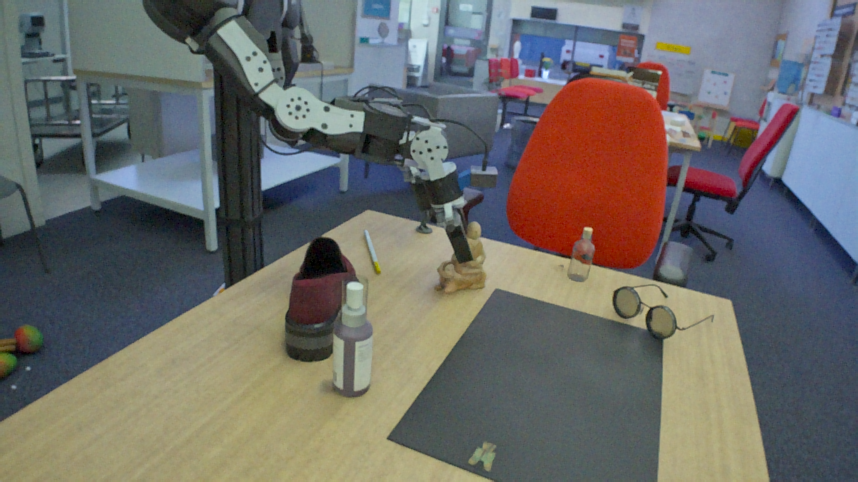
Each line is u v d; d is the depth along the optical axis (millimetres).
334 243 760
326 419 577
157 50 2245
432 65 10067
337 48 3298
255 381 624
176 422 544
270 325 740
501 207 3634
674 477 529
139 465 482
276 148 3700
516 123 4508
